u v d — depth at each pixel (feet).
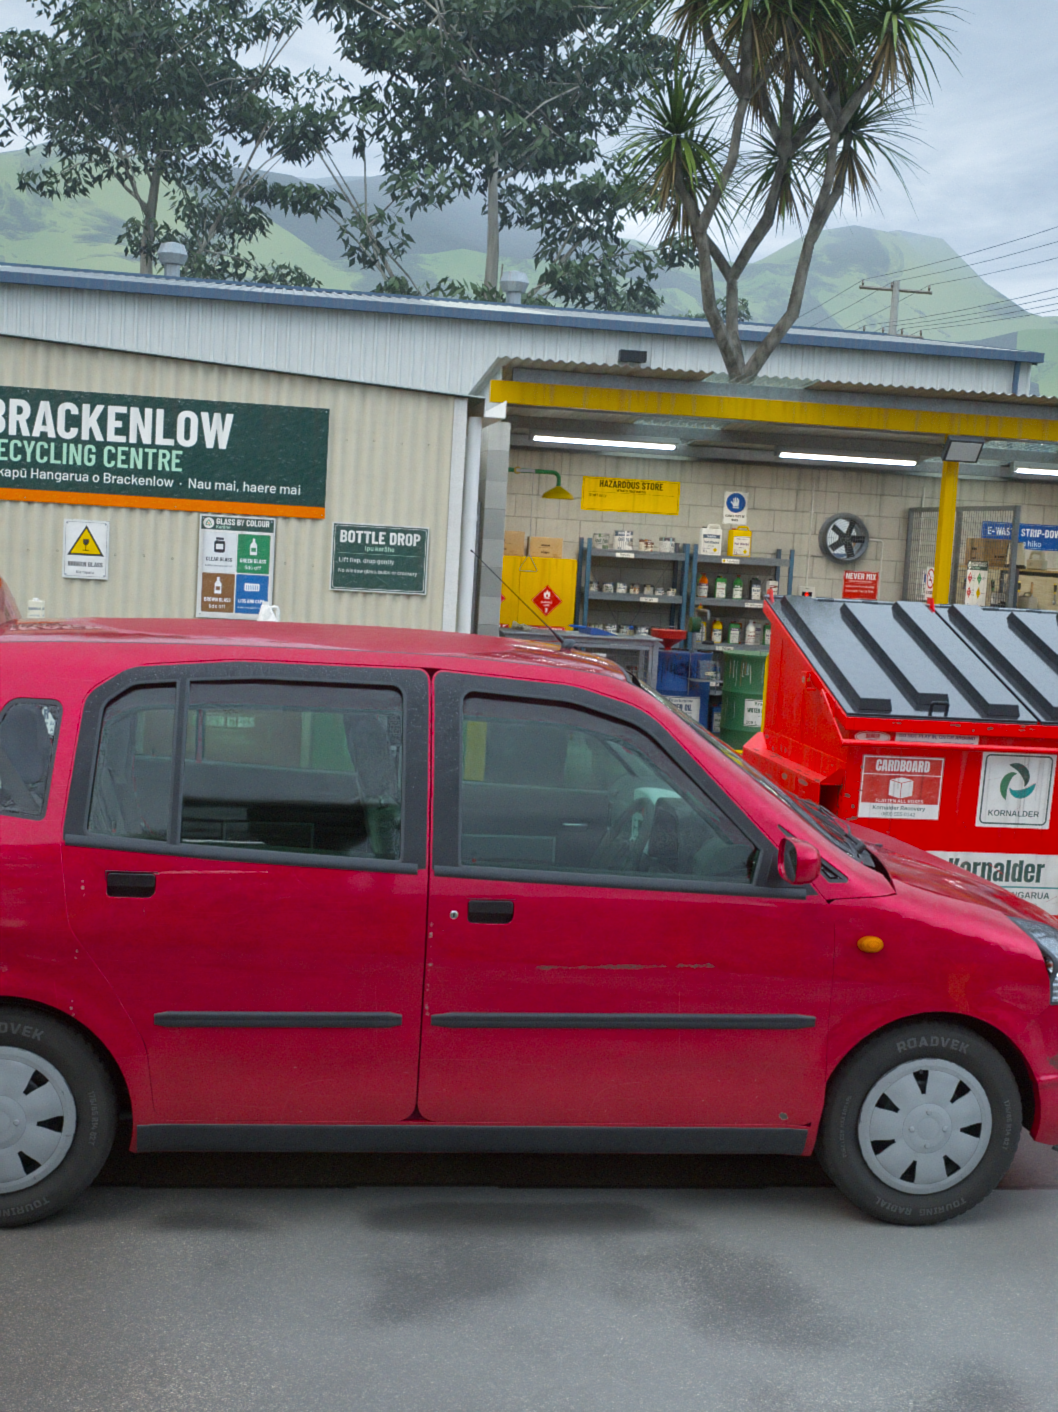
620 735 15.845
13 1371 12.256
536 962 14.893
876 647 28.598
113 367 30.790
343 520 31.697
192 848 14.503
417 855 14.783
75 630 15.725
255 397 31.203
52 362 30.650
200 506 31.217
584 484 51.709
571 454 51.580
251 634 15.921
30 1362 12.397
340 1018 14.689
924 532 53.418
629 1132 15.249
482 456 40.352
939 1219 15.831
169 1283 13.786
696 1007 15.170
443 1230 15.134
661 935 15.057
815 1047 15.374
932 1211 15.791
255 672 15.106
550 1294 13.986
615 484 51.845
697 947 15.107
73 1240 14.493
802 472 52.666
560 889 14.935
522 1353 12.954
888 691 27.049
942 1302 14.283
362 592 31.840
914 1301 14.269
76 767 14.577
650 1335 13.370
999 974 15.623
